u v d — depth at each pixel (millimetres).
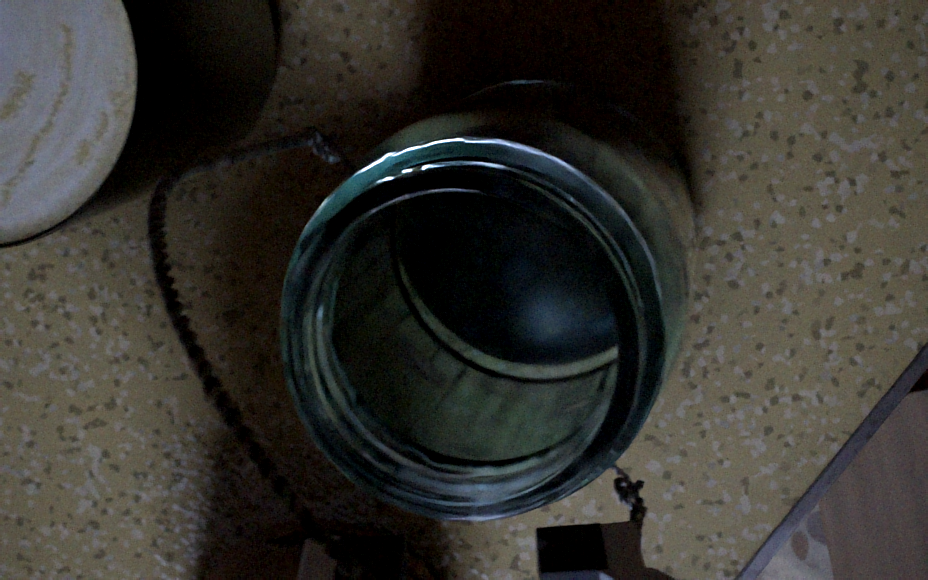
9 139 332
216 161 259
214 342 445
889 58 398
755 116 406
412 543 447
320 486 447
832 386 417
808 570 1371
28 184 333
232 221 437
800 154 406
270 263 437
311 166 430
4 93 330
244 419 448
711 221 414
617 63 410
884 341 413
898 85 399
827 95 402
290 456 448
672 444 428
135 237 443
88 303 449
